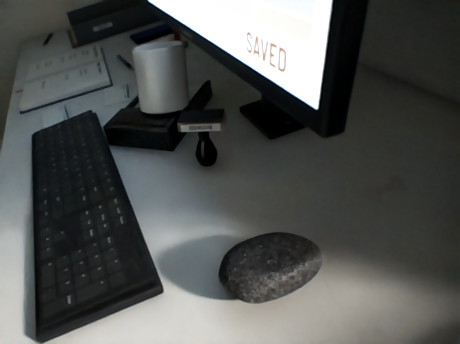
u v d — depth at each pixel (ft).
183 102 1.830
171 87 1.762
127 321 1.105
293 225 1.253
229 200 1.422
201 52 2.764
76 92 2.614
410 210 1.194
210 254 1.235
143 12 3.665
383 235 1.142
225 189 1.478
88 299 1.129
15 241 1.515
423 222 1.147
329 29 0.655
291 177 1.446
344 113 0.740
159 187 1.584
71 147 1.919
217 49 1.195
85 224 1.408
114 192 1.514
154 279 1.157
